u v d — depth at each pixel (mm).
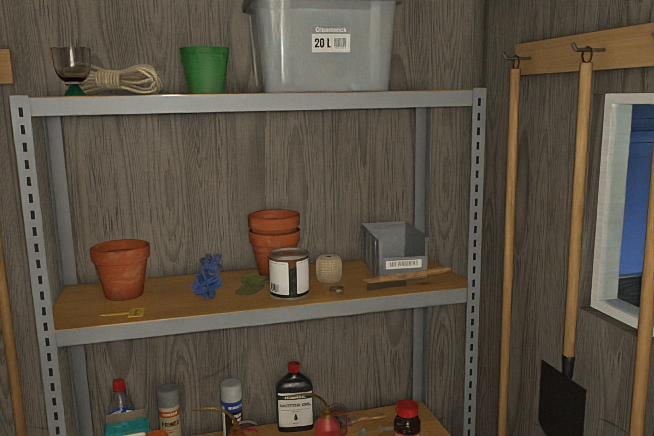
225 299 1613
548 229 1687
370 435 1929
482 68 1979
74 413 1854
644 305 1260
